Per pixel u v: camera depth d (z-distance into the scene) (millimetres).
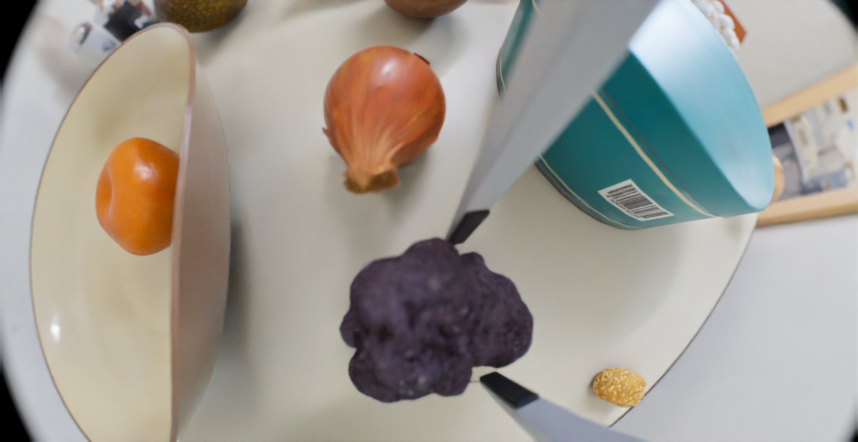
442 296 55
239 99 103
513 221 108
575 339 104
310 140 104
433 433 91
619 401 86
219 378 82
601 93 58
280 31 111
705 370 105
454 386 57
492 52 122
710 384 91
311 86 108
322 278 97
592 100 63
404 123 67
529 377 100
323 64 110
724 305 139
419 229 104
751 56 628
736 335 103
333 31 114
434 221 105
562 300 106
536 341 102
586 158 82
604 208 99
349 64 63
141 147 51
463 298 58
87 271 54
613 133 64
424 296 53
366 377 58
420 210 105
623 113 55
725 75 53
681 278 117
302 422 85
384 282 54
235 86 103
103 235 66
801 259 80
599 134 69
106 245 67
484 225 107
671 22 51
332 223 100
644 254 115
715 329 128
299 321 93
